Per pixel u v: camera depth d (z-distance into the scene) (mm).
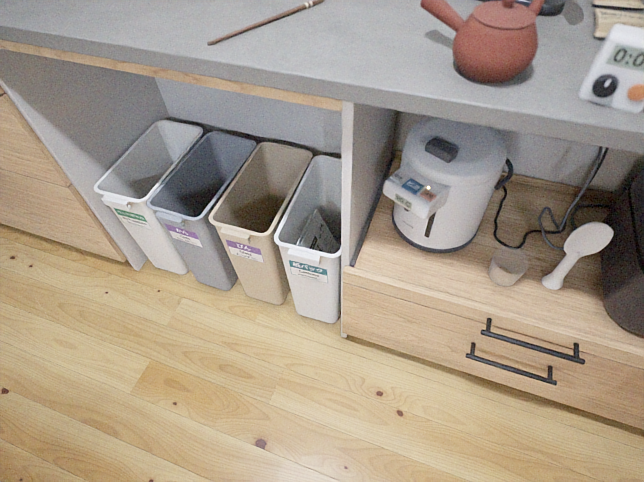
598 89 463
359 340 1233
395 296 917
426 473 1009
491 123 503
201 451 1056
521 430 1062
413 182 779
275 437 1071
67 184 1070
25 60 880
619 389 887
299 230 1149
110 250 1311
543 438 1049
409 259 930
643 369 805
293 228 1092
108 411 1127
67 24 664
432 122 844
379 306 977
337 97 552
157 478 1021
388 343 1118
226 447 1060
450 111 510
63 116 999
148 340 1256
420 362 1184
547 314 834
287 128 1231
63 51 715
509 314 832
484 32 473
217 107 1265
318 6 677
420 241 929
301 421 1094
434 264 920
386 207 1033
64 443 1079
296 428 1083
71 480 1025
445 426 1075
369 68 549
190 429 1090
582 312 834
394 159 1147
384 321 1027
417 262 925
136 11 687
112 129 1154
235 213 1151
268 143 1209
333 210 1320
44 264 1452
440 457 1030
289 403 1124
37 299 1361
